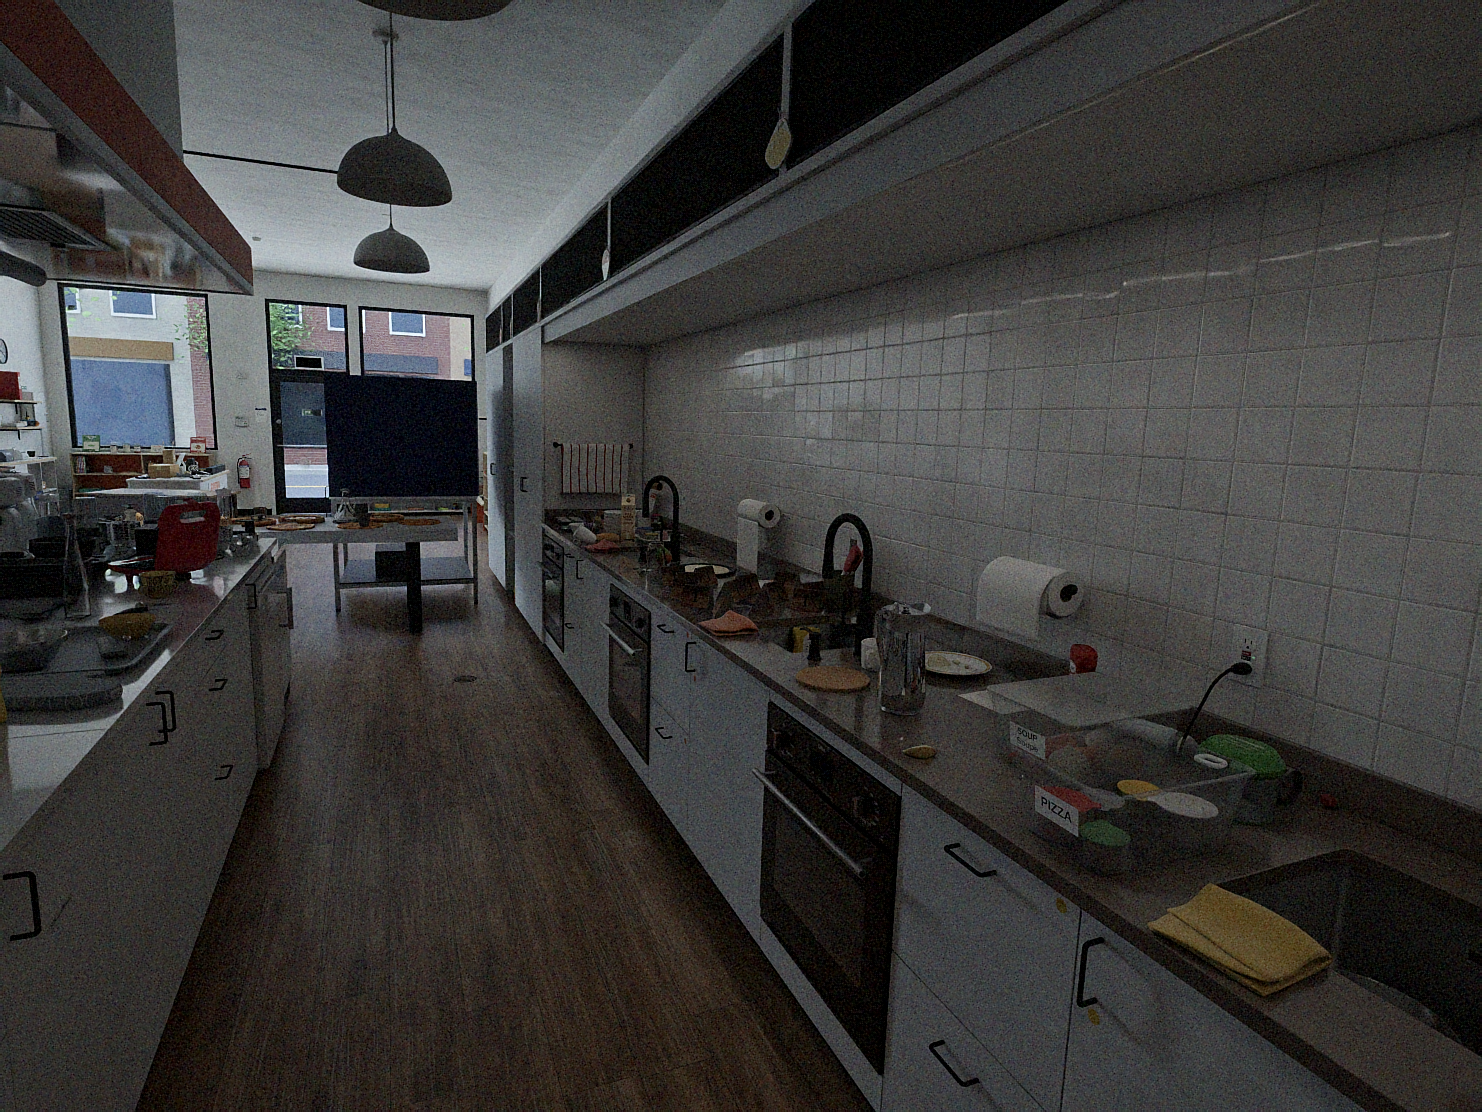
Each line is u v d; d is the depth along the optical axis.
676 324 4.084
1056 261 2.048
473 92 5.078
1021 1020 1.322
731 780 2.436
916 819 1.572
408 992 2.207
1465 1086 0.825
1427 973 1.214
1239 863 1.248
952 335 2.430
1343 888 1.317
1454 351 1.293
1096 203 1.744
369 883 2.715
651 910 2.613
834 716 1.833
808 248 2.266
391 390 6.320
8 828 1.163
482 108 5.336
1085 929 1.192
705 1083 1.933
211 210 2.857
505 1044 2.034
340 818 3.145
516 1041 2.045
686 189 2.592
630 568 3.616
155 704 1.865
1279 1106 0.935
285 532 5.432
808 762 1.960
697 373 4.414
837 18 1.720
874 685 2.064
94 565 2.677
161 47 3.153
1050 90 1.206
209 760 2.469
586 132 5.720
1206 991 0.988
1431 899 1.206
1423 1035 0.895
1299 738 1.534
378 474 6.380
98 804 1.542
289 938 2.418
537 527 5.353
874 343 2.817
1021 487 2.186
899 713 1.854
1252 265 1.588
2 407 9.732
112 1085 1.565
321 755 3.719
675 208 2.693
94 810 1.521
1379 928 1.272
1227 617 1.659
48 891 1.311
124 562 2.860
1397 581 1.377
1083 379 1.981
